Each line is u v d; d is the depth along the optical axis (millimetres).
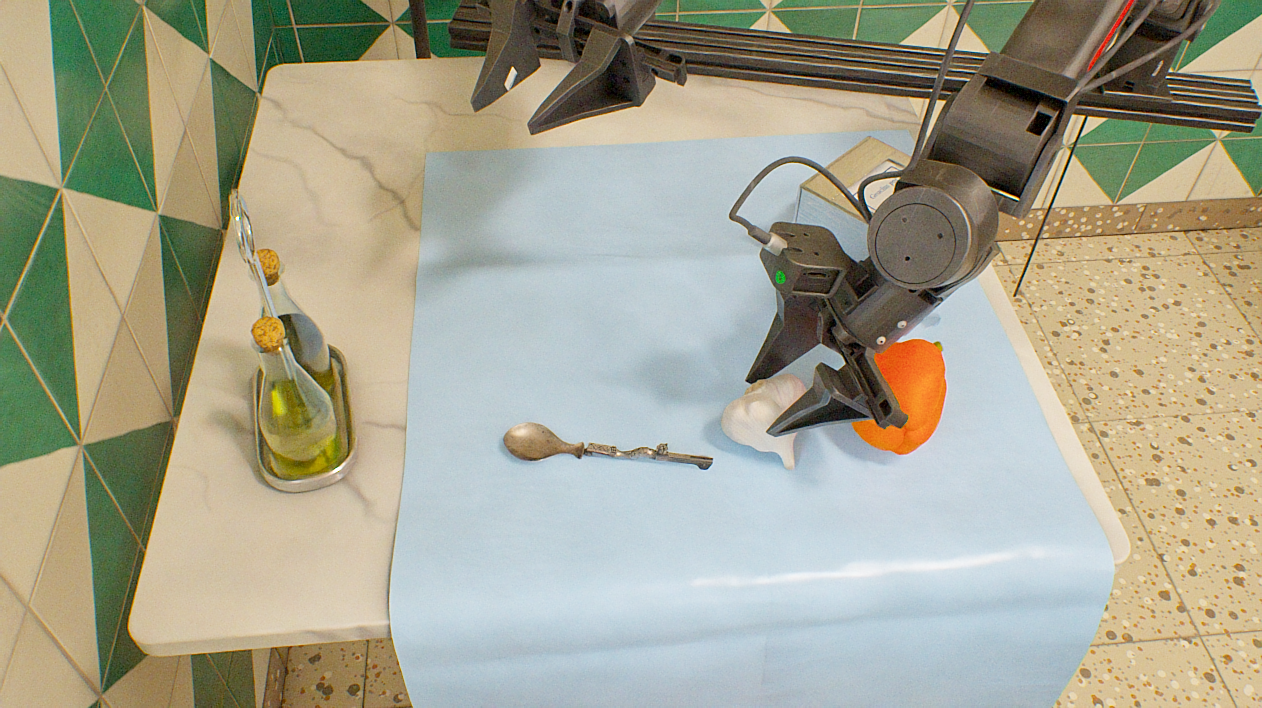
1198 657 1482
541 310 892
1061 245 2093
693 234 965
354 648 1466
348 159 1034
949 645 761
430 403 819
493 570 708
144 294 1014
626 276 921
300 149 1044
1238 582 1567
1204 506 1662
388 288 908
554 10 707
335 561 720
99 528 883
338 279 915
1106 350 1895
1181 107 1083
